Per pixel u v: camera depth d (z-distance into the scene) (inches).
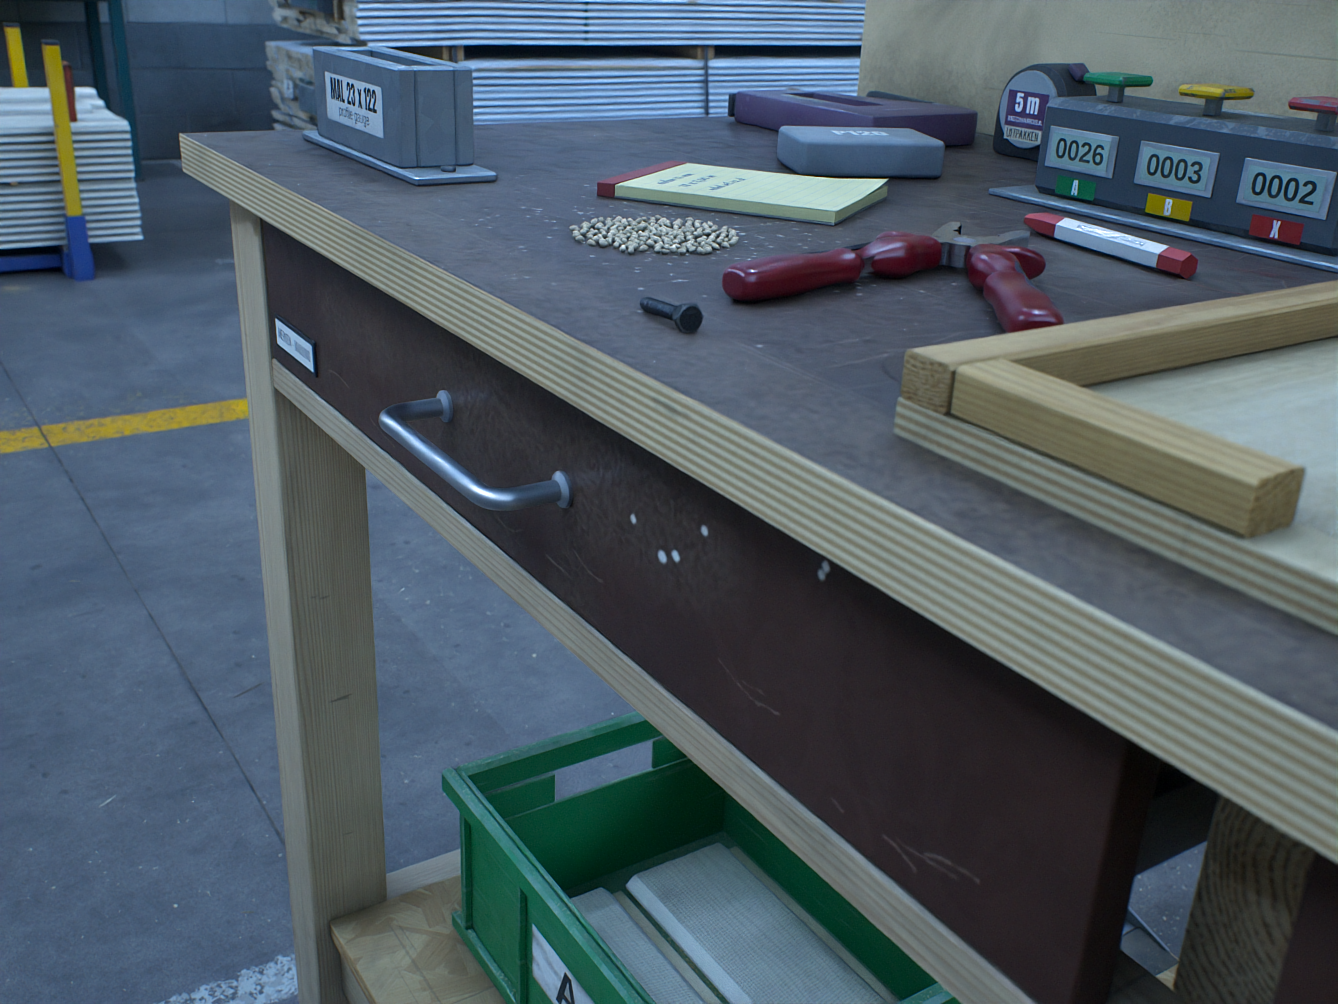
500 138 38.96
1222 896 14.90
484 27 175.28
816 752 18.20
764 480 16.17
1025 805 14.93
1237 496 12.50
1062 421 14.12
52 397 121.77
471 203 29.29
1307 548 12.44
